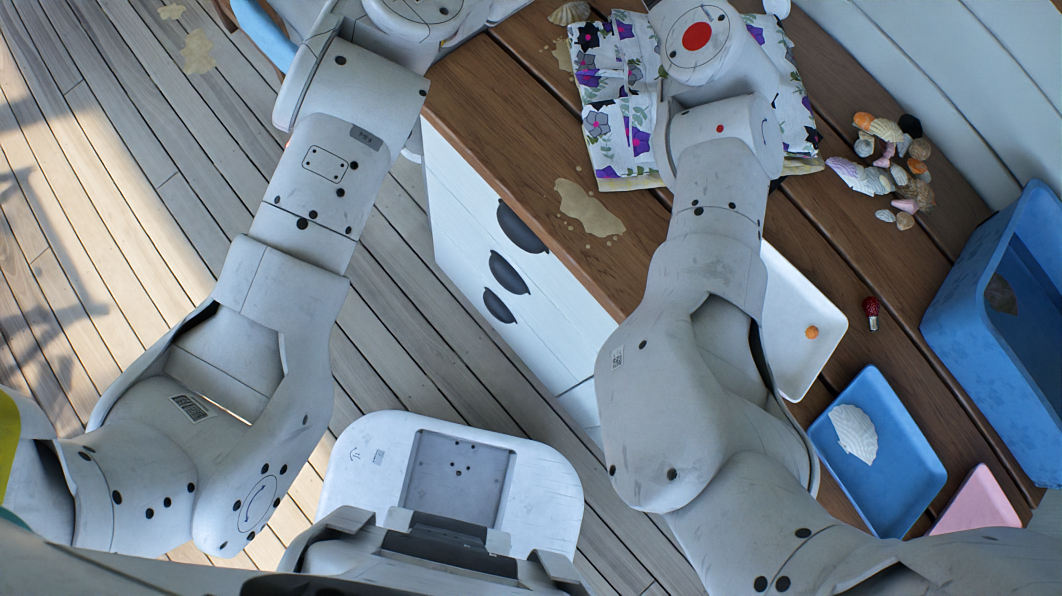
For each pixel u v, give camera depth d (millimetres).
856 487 654
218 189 1727
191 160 1752
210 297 414
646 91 759
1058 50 529
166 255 1672
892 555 200
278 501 408
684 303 401
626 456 356
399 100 413
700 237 427
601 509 1501
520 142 773
